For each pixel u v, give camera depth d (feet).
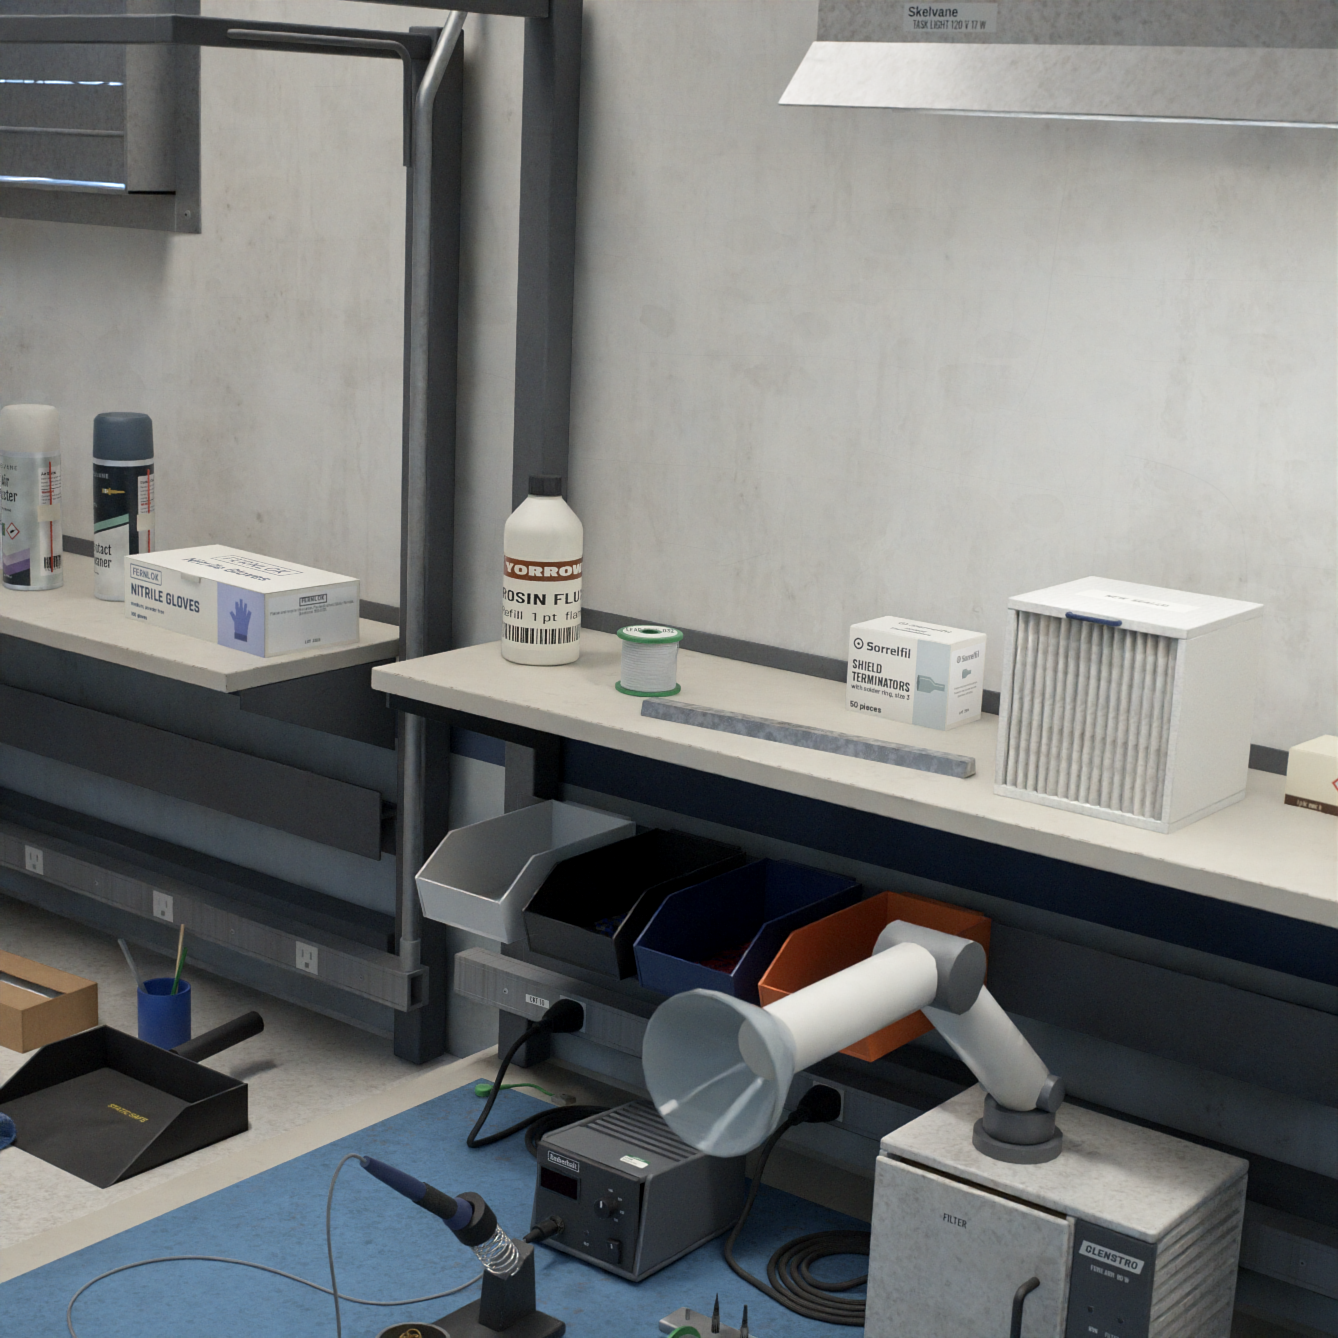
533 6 6.864
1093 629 5.471
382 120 7.645
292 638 7.464
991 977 6.387
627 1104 6.716
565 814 7.270
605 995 7.304
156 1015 7.907
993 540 6.444
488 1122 7.251
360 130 7.715
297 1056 8.051
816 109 6.583
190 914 8.452
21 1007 7.956
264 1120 7.527
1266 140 5.769
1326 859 5.281
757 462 6.909
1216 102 4.421
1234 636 5.525
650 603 7.253
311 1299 6.113
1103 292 6.115
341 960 7.972
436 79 7.169
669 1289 6.247
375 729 7.748
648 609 7.262
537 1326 5.921
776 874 6.783
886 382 6.582
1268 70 4.407
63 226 8.767
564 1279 6.278
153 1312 6.010
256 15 7.938
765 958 6.265
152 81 8.155
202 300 8.339
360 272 7.819
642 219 7.035
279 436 8.196
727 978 6.168
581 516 7.374
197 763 8.386
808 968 6.273
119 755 8.666
